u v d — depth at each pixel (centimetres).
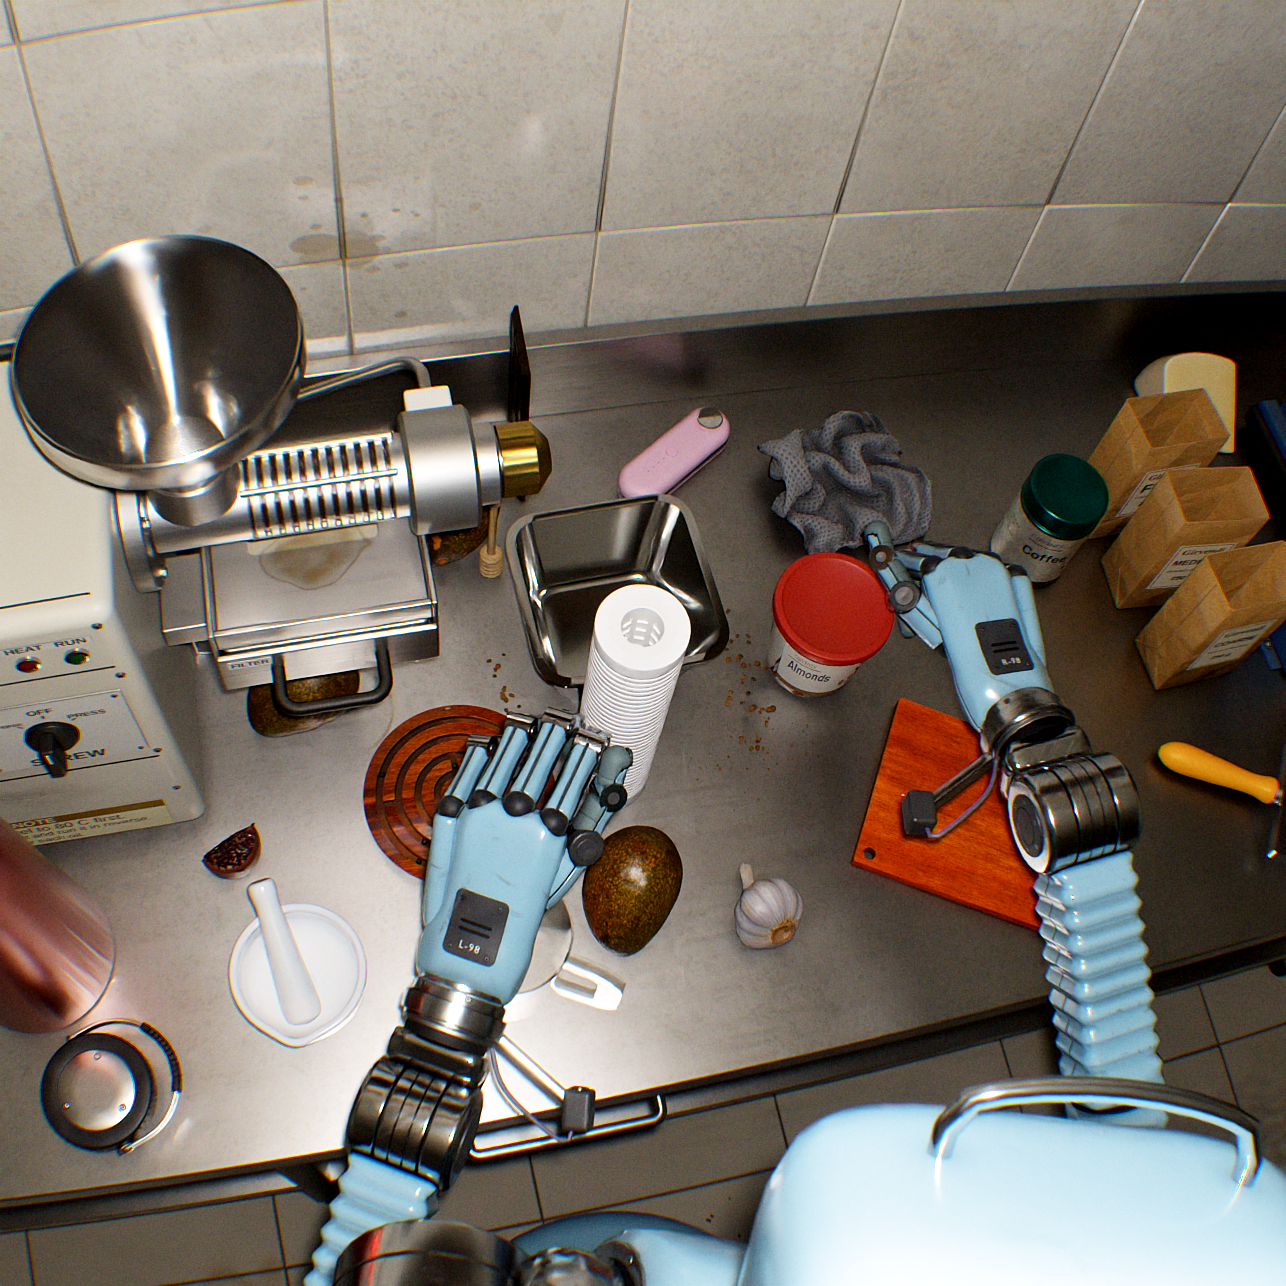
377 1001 100.7
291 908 97.9
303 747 108.7
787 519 120.9
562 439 124.6
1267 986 195.2
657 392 126.2
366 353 114.0
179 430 81.1
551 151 98.9
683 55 93.1
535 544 112.6
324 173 95.3
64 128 84.6
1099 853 85.4
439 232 103.8
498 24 86.9
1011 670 92.4
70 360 75.1
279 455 85.2
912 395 132.0
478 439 87.2
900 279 122.1
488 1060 83.2
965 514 126.6
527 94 93.3
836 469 122.8
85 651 76.7
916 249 118.6
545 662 105.1
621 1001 103.1
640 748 99.6
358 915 103.4
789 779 112.7
